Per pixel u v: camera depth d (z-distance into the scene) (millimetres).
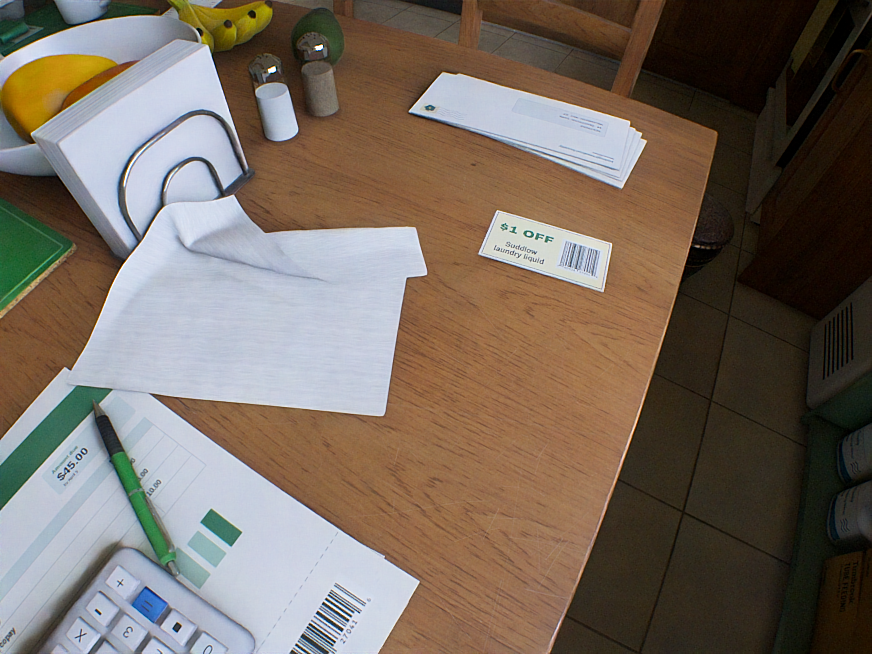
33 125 397
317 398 310
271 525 262
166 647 211
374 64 567
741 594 892
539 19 865
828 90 1110
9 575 234
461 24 945
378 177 440
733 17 1702
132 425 292
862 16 962
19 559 240
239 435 295
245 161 430
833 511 907
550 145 470
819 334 1200
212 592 240
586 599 893
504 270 380
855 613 711
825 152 1063
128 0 712
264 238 374
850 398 971
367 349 333
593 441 301
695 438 1093
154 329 336
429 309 355
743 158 1768
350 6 987
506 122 491
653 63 2079
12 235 382
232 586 243
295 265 354
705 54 1879
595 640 850
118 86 299
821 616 791
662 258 395
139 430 290
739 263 1429
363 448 294
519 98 521
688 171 468
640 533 967
